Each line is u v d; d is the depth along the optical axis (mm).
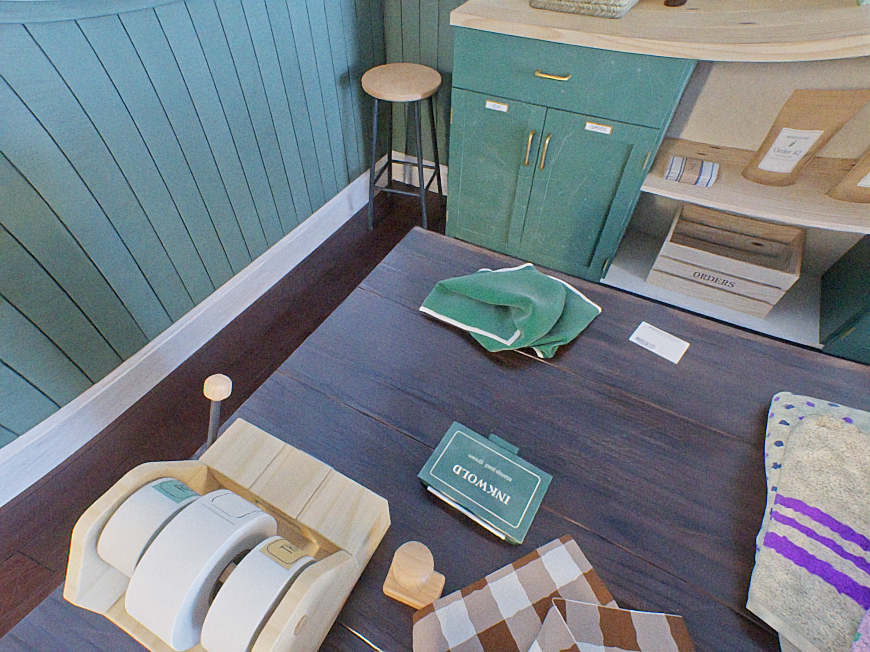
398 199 2462
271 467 416
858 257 1705
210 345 1783
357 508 392
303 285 2011
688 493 456
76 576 348
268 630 291
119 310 1449
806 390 537
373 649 373
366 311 619
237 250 1774
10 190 1142
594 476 466
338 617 386
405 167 2502
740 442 493
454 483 441
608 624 382
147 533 332
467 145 1769
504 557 416
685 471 471
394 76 1876
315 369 554
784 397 502
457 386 537
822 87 1557
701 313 1772
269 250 1928
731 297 1728
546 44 1422
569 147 1589
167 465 381
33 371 1315
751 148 1709
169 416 1577
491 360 563
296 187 1935
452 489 437
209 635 302
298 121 1817
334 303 1937
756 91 1612
